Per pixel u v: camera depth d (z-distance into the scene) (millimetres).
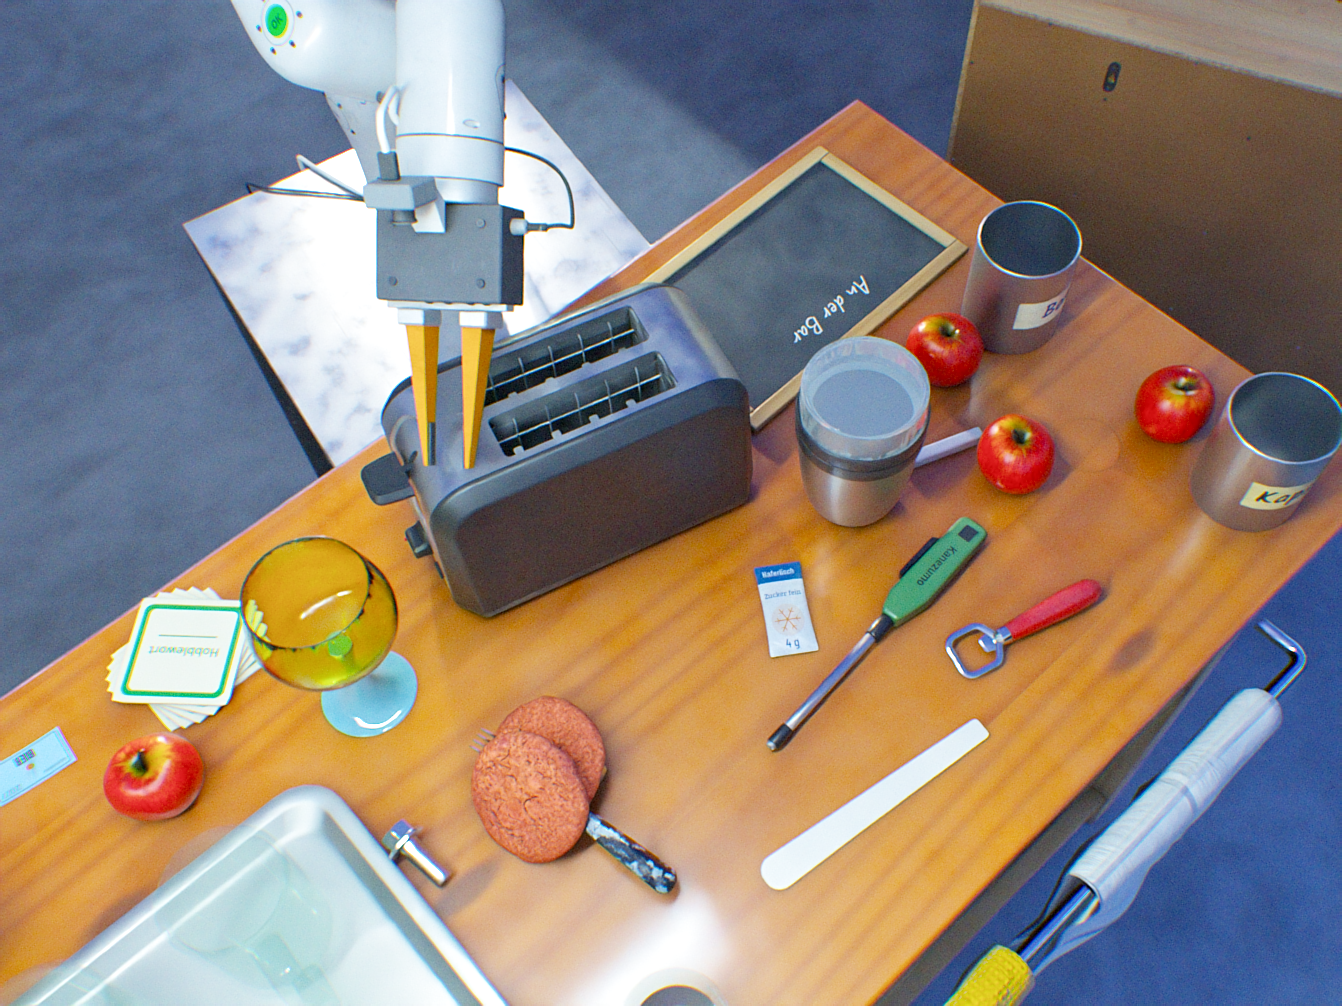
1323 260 1940
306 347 1527
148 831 1048
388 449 1222
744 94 2785
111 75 2844
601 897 1013
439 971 985
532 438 1069
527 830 1013
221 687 1096
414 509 1120
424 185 890
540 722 1040
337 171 1663
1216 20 1794
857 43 2852
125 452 2370
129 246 2609
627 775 1061
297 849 1037
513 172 1657
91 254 2600
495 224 934
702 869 1022
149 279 2567
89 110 2794
